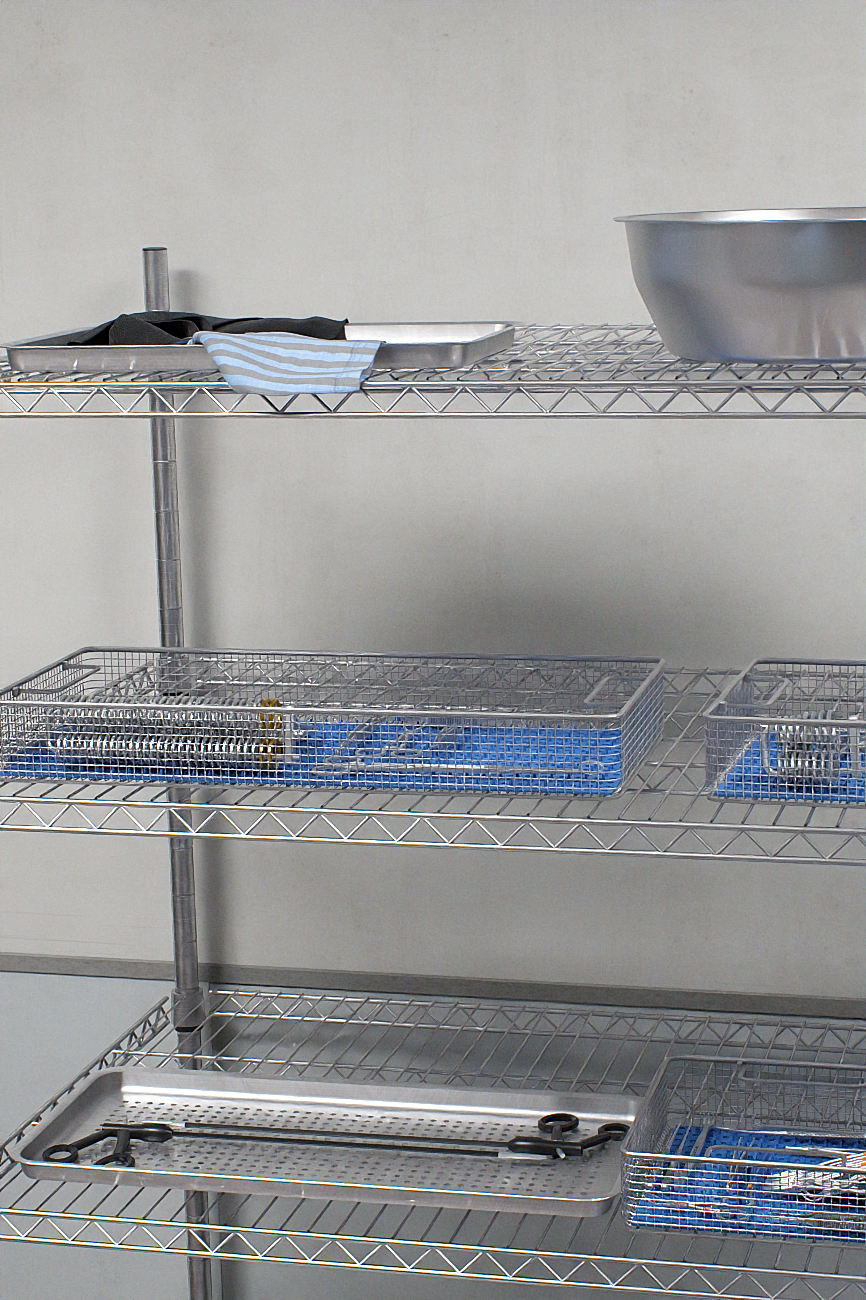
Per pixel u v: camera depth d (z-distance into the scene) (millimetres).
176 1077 2536
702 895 2743
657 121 2612
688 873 2743
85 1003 2939
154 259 2701
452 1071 2587
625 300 2651
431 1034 2693
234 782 2208
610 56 2612
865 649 2655
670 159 2615
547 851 2101
